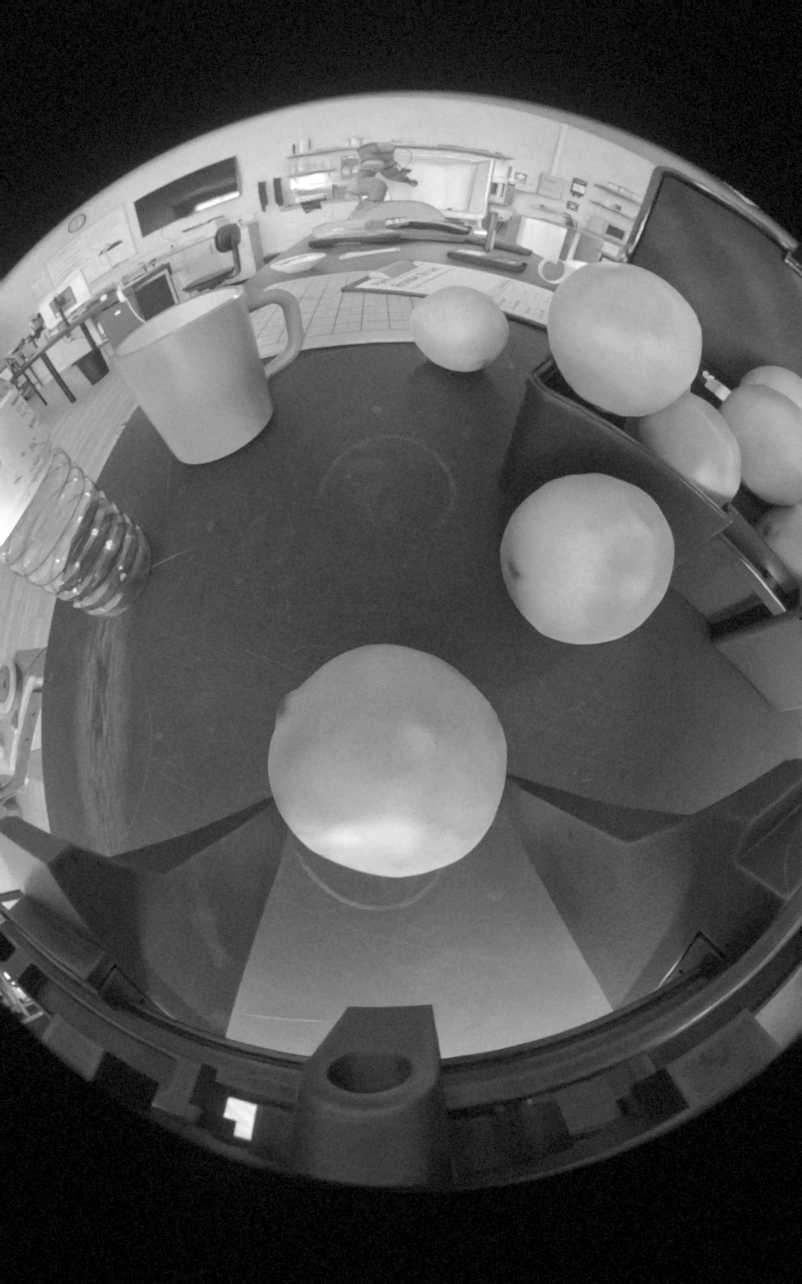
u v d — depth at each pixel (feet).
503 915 0.366
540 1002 0.312
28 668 1.578
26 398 5.123
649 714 0.454
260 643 0.452
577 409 0.321
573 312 0.227
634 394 0.270
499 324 0.497
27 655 1.698
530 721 0.444
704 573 0.439
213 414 0.434
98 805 0.357
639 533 0.280
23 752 1.481
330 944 0.341
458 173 2.334
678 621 0.502
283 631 0.459
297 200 3.353
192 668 0.436
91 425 3.879
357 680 0.250
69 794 0.351
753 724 0.456
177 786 0.387
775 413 0.226
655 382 0.243
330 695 0.250
